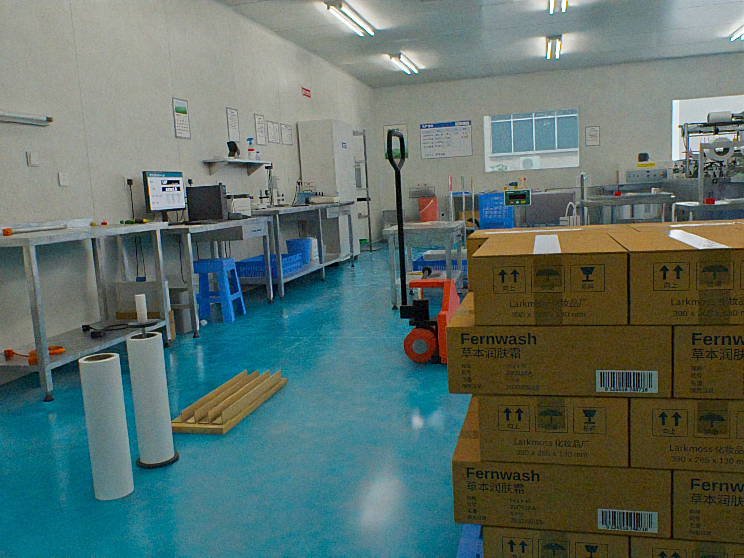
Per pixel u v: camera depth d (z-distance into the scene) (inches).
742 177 232.45
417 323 137.37
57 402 124.35
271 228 274.13
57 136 159.65
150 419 90.45
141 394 89.90
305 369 137.47
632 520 46.63
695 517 45.54
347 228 331.69
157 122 201.57
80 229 144.44
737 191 246.96
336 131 317.30
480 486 49.01
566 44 354.23
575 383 46.18
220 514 76.66
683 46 379.20
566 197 374.20
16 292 146.16
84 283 167.89
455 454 50.20
